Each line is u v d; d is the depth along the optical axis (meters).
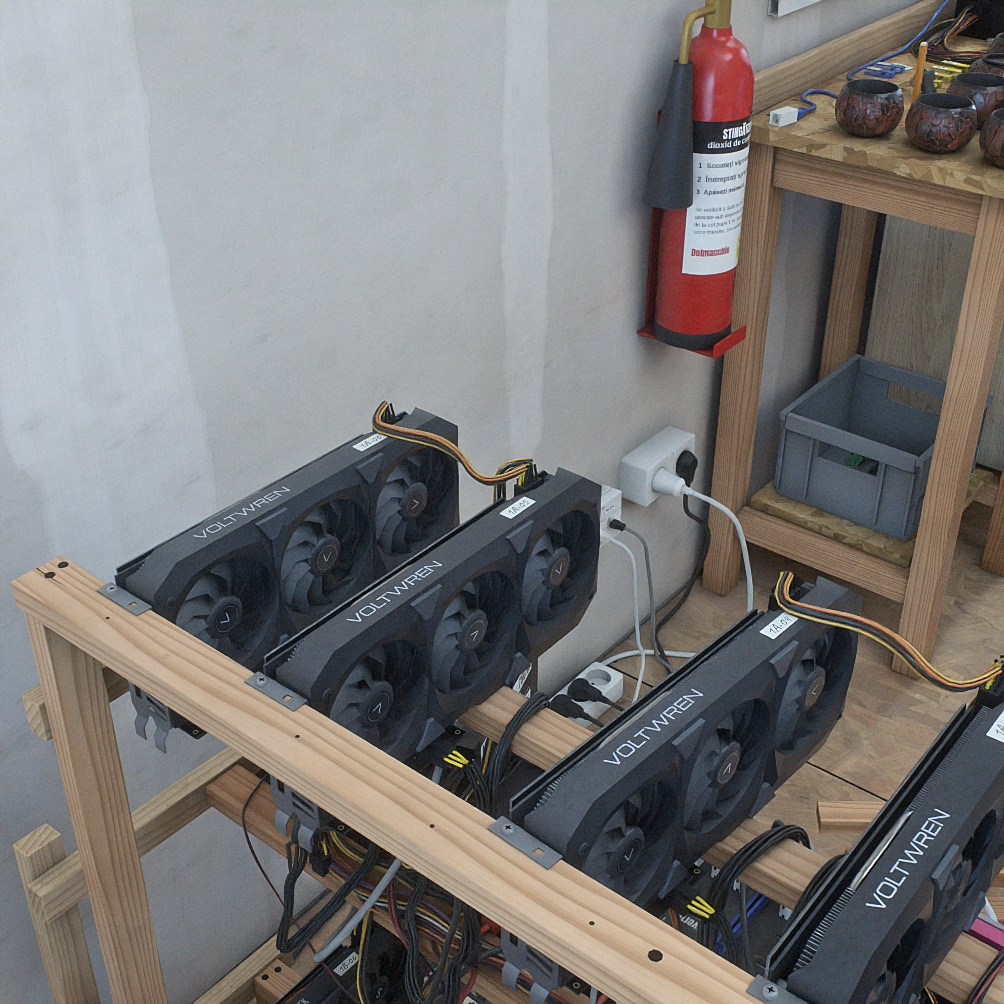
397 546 1.029
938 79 2.061
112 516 1.283
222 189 1.253
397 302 1.501
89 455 1.237
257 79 1.241
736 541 2.288
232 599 0.903
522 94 1.548
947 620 2.279
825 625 0.816
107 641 0.824
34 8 1.047
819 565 2.184
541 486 0.928
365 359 1.491
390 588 0.831
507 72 1.514
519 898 0.661
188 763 1.489
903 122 1.898
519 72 1.531
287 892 1.038
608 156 1.726
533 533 0.904
